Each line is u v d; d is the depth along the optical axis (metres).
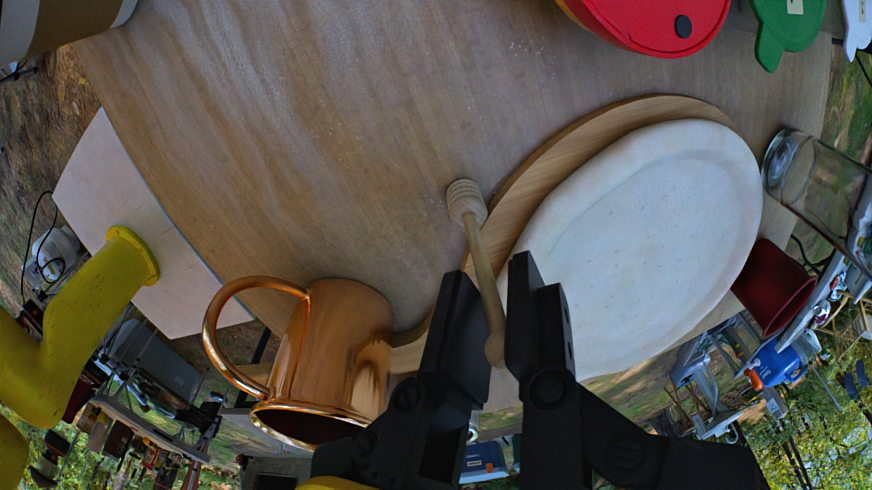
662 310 0.233
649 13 0.067
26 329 0.497
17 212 0.866
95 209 0.274
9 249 1.045
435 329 0.084
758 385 1.125
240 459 0.674
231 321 0.419
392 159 0.156
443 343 0.080
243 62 0.117
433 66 0.129
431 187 0.167
